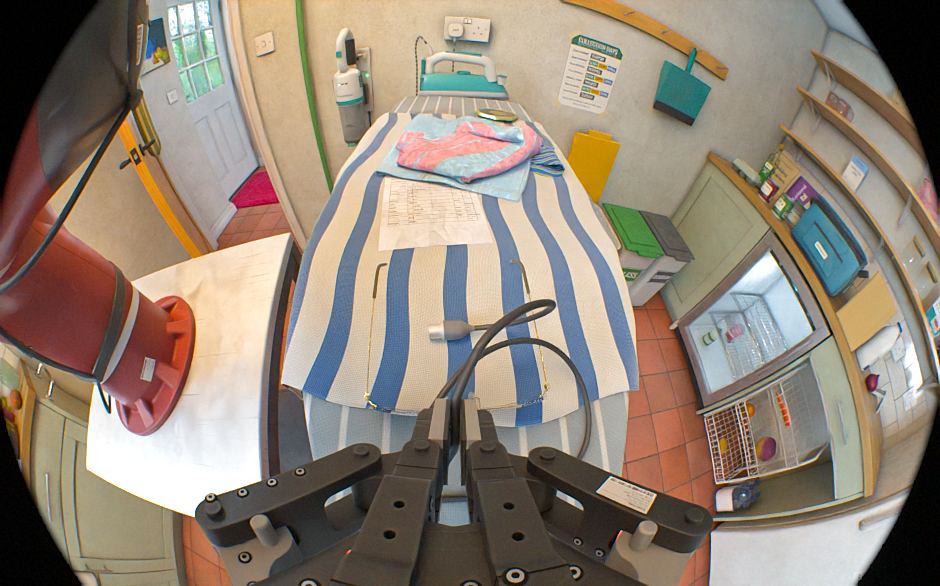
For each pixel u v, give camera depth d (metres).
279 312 0.282
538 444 0.183
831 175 0.358
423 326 0.232
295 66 0.608
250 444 0.177
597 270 0.289
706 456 0.900
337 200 0.322
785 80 0.362
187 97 0.823
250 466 0.165
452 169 0.343
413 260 0.273
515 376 0.213
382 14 0.520
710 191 0.950
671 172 1.024
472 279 0.265
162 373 0.168
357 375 0.200
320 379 0.192
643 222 1.101
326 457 0.065
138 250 0.726
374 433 0.178
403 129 0.440
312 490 0.050
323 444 0.167
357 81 0.625
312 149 0.924
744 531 0.452
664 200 1.174
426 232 0.297
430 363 0.213
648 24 0.471
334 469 0.060
